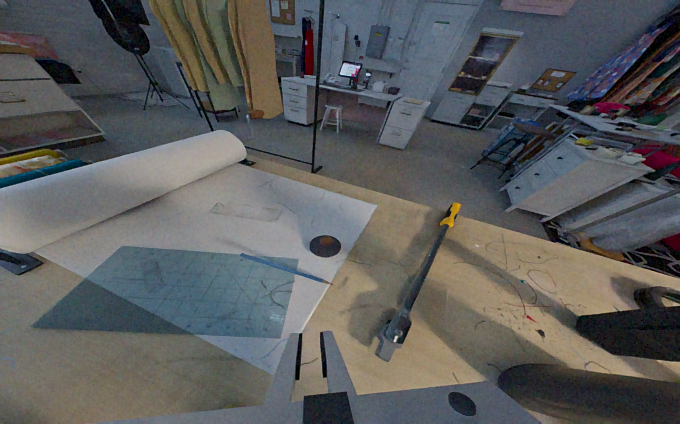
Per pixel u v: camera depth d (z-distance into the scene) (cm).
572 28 311.0
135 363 22.2
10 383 20.0
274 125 317.1
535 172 189.5
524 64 359.2
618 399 16.1
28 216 25.8
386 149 293.9
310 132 311.7
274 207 45.1
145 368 22.0
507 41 344.0
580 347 29.2
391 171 241.0
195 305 27.5
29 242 26.7
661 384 15.4
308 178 56.3
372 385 23.1
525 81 375.7
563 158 165.4
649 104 326.2
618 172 141.6
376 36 394.0
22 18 247.5
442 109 427.2
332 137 306.0
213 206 43.0
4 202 24.8
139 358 22.6
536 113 397.7
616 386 16.7
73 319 24.7
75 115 200.2
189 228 37.7
